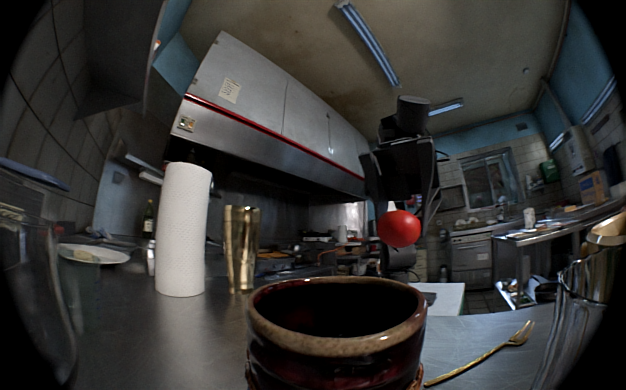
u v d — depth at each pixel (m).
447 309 0.231
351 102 2.284
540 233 0.442
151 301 0.165
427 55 1.379
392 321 0.077
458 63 1.349
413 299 0.063
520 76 1.092
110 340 0.055
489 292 1.327
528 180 1.473
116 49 0.224
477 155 2.308
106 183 0.653
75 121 0.253
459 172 2.463
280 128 1.522
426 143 0.188
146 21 0.201
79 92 0.223
